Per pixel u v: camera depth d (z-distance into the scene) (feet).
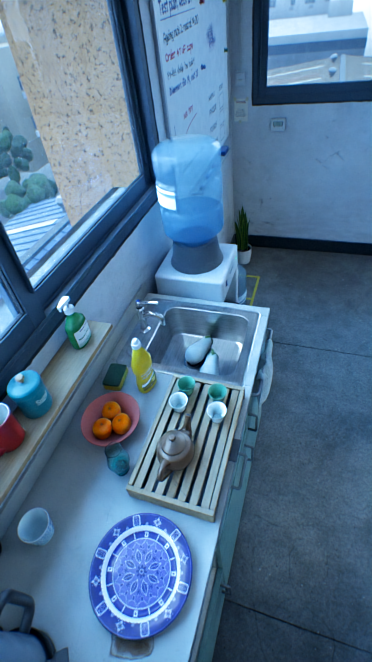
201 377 4.112
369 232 9.670
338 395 6.967
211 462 3.371
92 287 4.025
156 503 3.125
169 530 2.932
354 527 5.311
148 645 2.475
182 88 5.579
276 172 9.411
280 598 4.806
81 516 3.161
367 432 6.355
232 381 4.025
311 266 10.013
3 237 2.782
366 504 5.517
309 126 8.461
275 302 9.113
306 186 9.403
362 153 8.479
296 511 5.566
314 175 9.157
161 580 2.724
